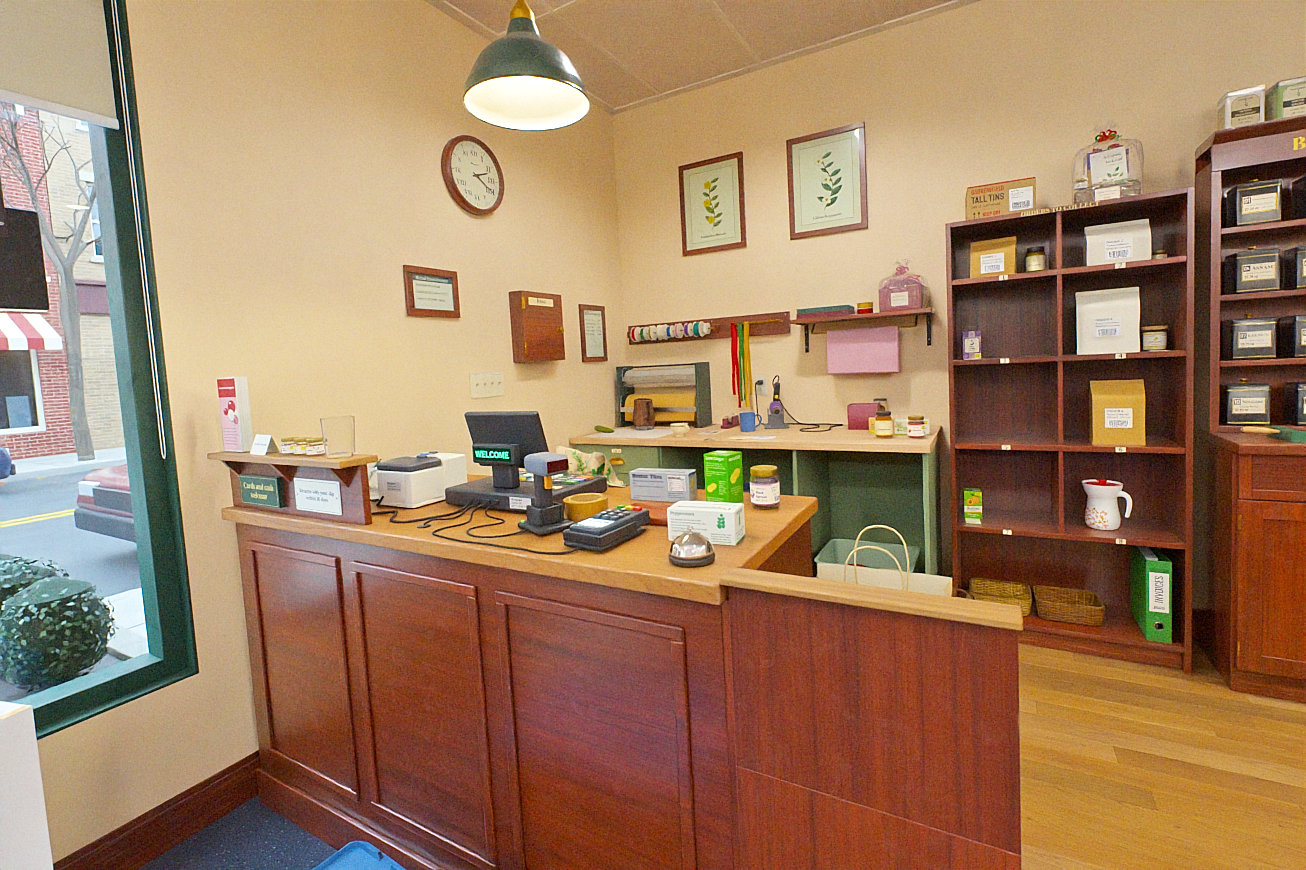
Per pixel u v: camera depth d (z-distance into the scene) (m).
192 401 1.692
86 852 1.476
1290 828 1.493
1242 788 1.632
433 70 2.451
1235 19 2.231
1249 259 2.130
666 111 3.437
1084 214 2.344
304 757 1.657
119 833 1.532
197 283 1.707
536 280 2.992
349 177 2.120
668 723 1.031
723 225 3.312
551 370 3.085
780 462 3.257
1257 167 2.173
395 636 1.400
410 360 2.333
